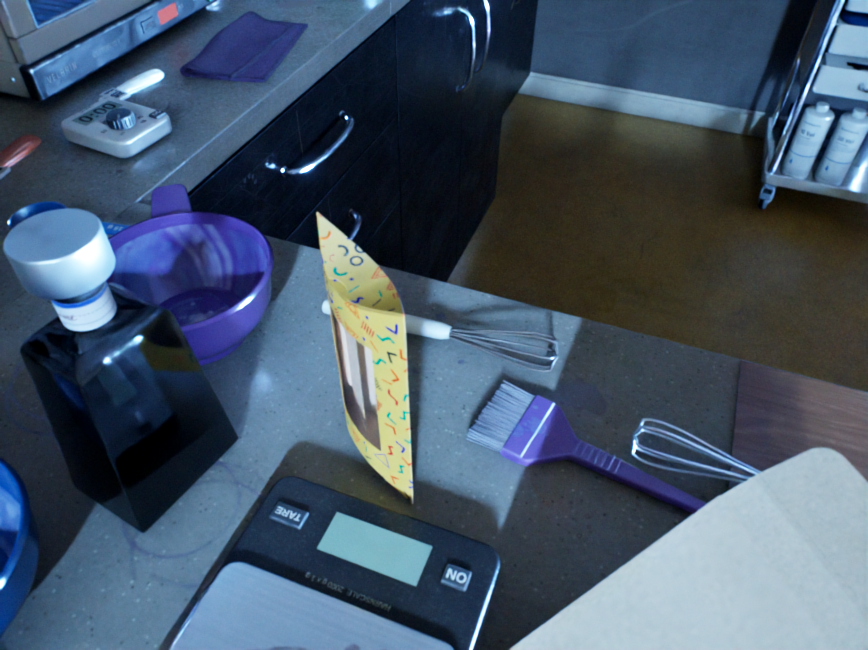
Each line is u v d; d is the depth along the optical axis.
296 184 0.910
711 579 0.268
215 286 0.539
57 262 0.291
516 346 0.508
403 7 1.086
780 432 0.453
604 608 0.293
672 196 2.258
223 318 0.441
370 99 1.056
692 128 2.584
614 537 0.399
